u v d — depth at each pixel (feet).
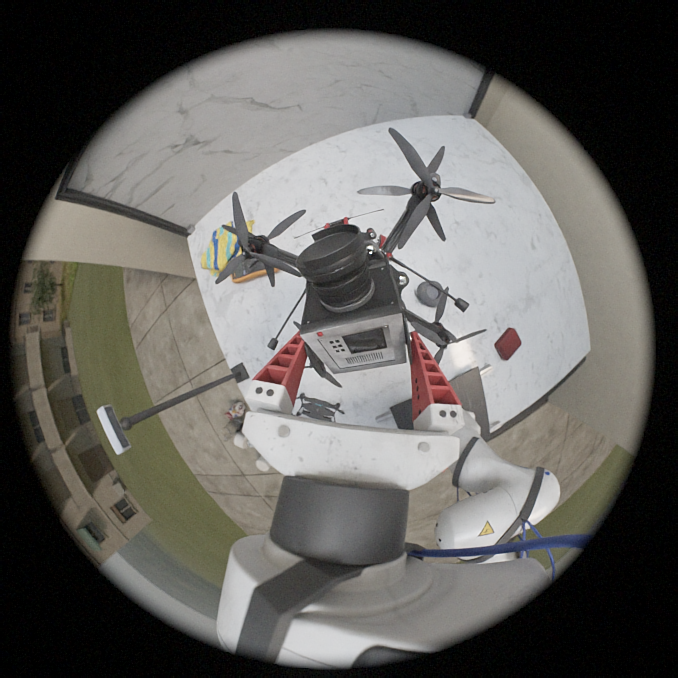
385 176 1.396
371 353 0.456
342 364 0.506
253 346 1.917
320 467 0.218
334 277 0.314
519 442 3.525
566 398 2.357
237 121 0.761
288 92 0.606
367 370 1.736
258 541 0.180
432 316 1.555
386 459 0.224
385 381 1.720
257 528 6.175
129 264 2.029
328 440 0.245
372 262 0.452
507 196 1.114
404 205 1.427
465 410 1.525
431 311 1.551
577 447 2.794
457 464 0.960
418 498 4.361
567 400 2.316
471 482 0.838
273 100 0.659
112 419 0.565
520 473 0.578
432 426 0.277
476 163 1.107
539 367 1.350
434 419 0.275
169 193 1.136
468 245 1.370
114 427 0.553
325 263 0.290
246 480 5.467
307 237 1.649
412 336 0.456
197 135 0.693
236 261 0.567
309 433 0.252
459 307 0.407
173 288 4.859
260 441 0.244
